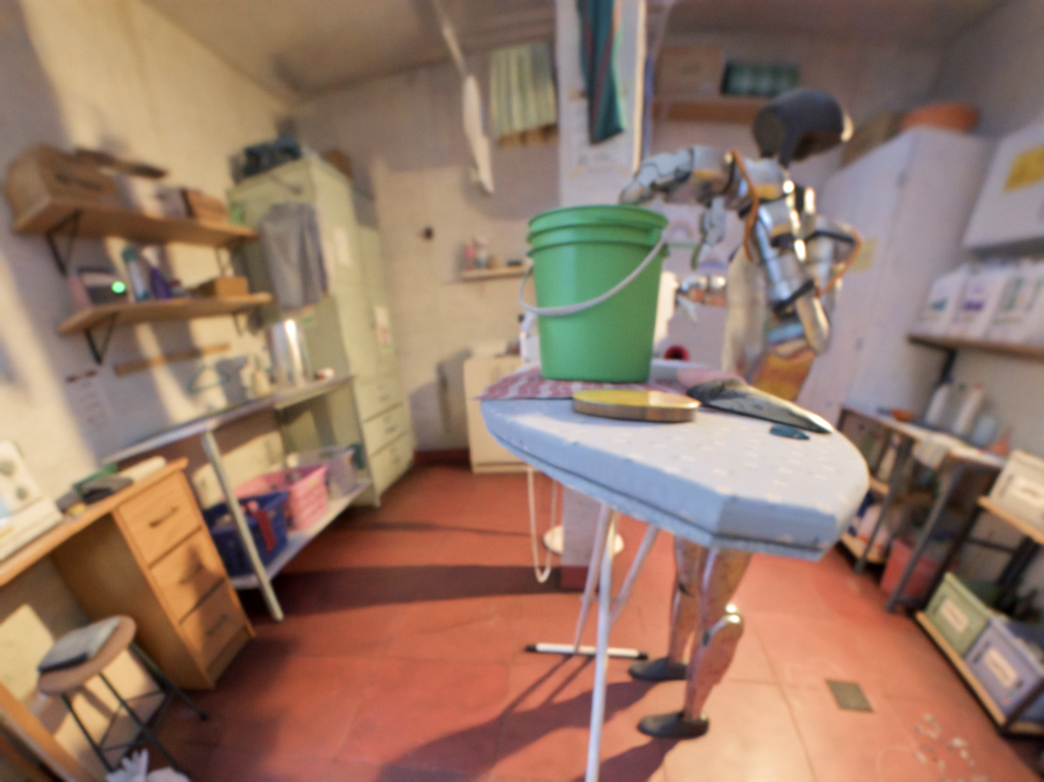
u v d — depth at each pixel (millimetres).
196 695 1470
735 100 1019
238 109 1096
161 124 848
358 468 2459
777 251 309
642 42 987
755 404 286
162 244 1101
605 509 515
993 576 1269
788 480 169
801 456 206
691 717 1110
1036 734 940
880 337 1323
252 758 1234
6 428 844
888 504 1428
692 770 1072
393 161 1599
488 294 2214
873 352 1386
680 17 843
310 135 1474
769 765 1053
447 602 1695
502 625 1557
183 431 1115
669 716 1145
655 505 186
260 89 1140
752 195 272
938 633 1302
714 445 212
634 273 324
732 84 976
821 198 1324
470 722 1253
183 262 1227
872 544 1586
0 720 1007
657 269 341
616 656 1395
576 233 312
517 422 268
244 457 1999
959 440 1072
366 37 959
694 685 1013
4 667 1006
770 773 1036
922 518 1681
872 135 905
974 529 1342
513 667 1397
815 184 1282
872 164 926
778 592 1616
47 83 500
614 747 1147
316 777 1166
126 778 942
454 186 1699
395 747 1215
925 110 661
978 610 1082
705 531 171
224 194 1256
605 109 514
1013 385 978
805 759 1050
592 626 1514
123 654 1273
